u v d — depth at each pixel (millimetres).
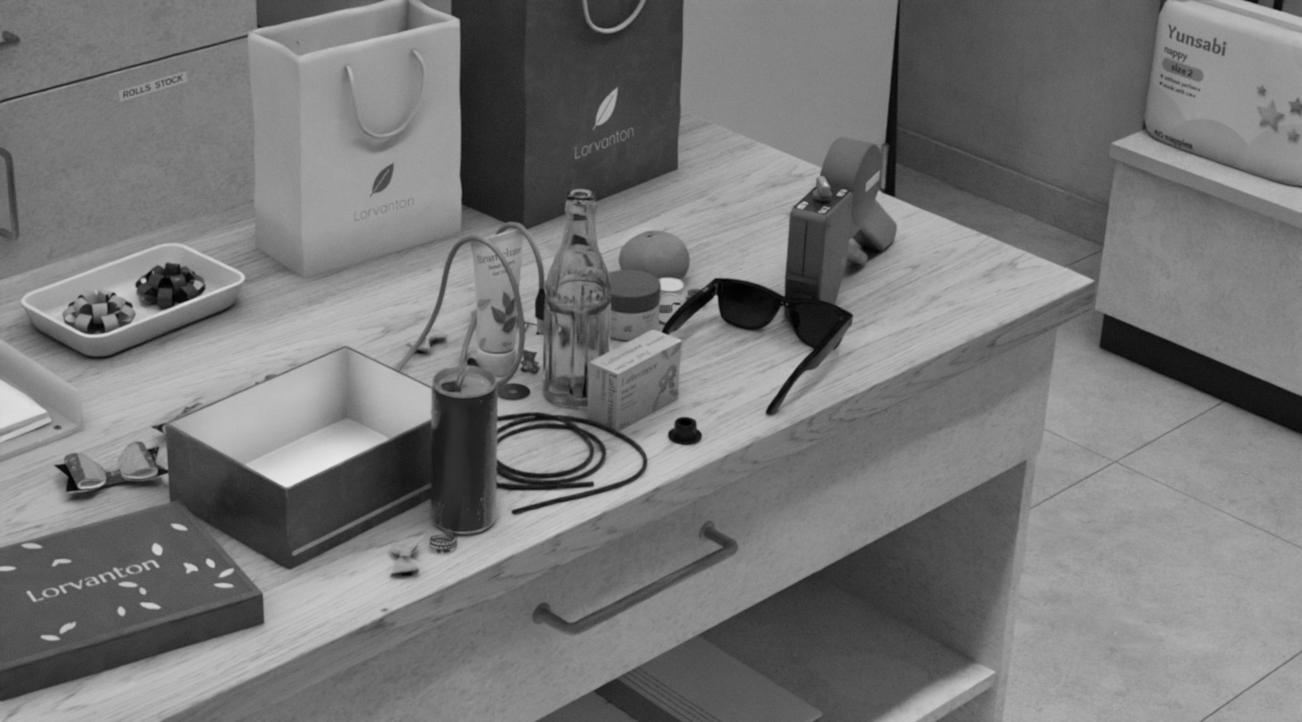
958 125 4892
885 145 4216
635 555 2138
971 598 2719
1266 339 4031
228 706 1827
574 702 2585
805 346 2347
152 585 1886
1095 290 4534
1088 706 3368
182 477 2022
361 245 2464
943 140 4932
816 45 3994
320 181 2399
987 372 2443
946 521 2710
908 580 2782
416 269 2461
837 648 2754
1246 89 3961
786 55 3948
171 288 2344
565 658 2120
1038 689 3399
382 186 2452
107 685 1817
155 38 3364
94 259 2451
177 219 3505
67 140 3321
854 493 2350
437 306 2264
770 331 2372
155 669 1837
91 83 3315
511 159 2532
